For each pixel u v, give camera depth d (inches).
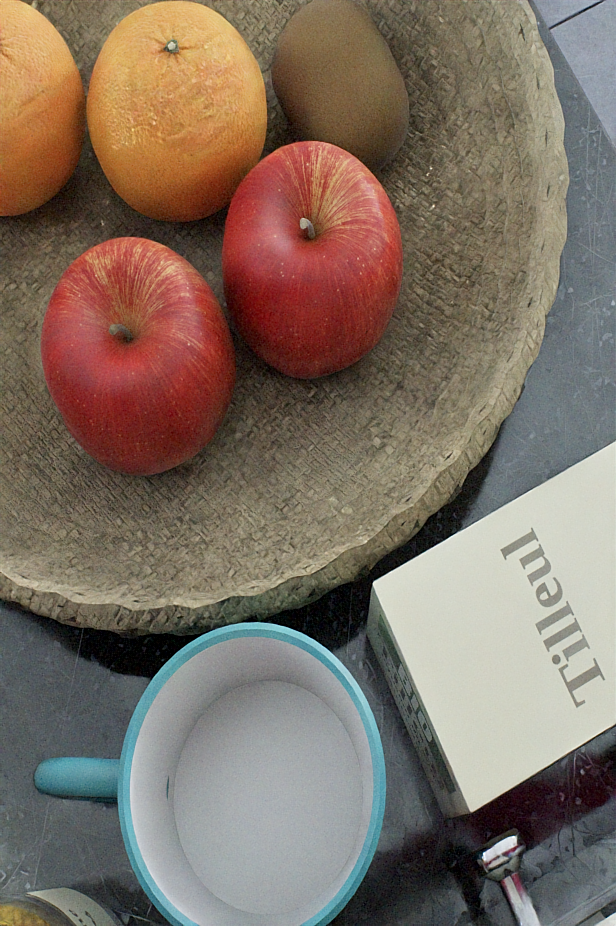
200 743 15.93
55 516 16.31
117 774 13.22
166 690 13.38
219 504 16.69
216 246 18.05
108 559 15.80
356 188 15.40
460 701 13.06
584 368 17.60
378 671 16.37
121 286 15.21
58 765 13.33
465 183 17.53
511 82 16.93
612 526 13.60
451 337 16.77
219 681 15.17
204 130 15.95
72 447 17.13
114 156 16.37
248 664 14.86
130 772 12.85
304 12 17.32
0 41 16.07
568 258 18.15
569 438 17.29
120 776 12.82
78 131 17.15
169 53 15.87
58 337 14.94
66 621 14.49
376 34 17.31
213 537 16.23
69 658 16.56
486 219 17.10
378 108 16.91
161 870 13.26
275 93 17.83
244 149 16.51
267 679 16.06
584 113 18.90
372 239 15.20
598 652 13.17
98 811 15.94
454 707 13.05
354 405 17.13
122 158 16.27
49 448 17.07
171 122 15.82
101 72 16.19
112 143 16.25
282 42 17.39
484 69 17.39
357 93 16.82
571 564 13.48
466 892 15.48
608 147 18.70
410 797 15.86
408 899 15.48
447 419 15.81
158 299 15.08
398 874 15.57
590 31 61.41
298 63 17.11
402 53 18.45
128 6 19.28
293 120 17.55
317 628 16.58
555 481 13.78
